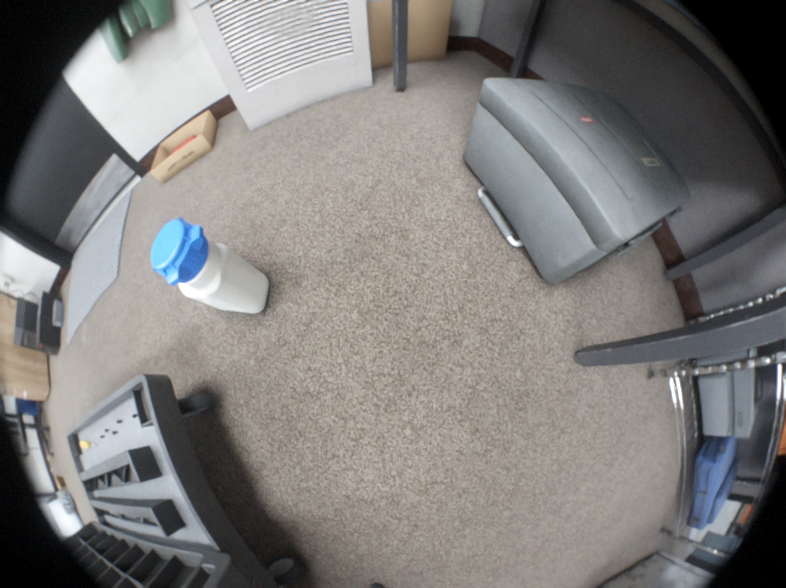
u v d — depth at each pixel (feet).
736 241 0.762
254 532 1.387
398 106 2.375
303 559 1.347
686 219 1.452
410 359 1.764
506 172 1.626
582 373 1.730
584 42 1.263
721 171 0.702
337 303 1.850
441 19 1.953
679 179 1.178
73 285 1.887
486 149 1.687
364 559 1.377
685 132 0.920
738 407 0.650
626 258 1.977
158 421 0.922
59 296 1.858
